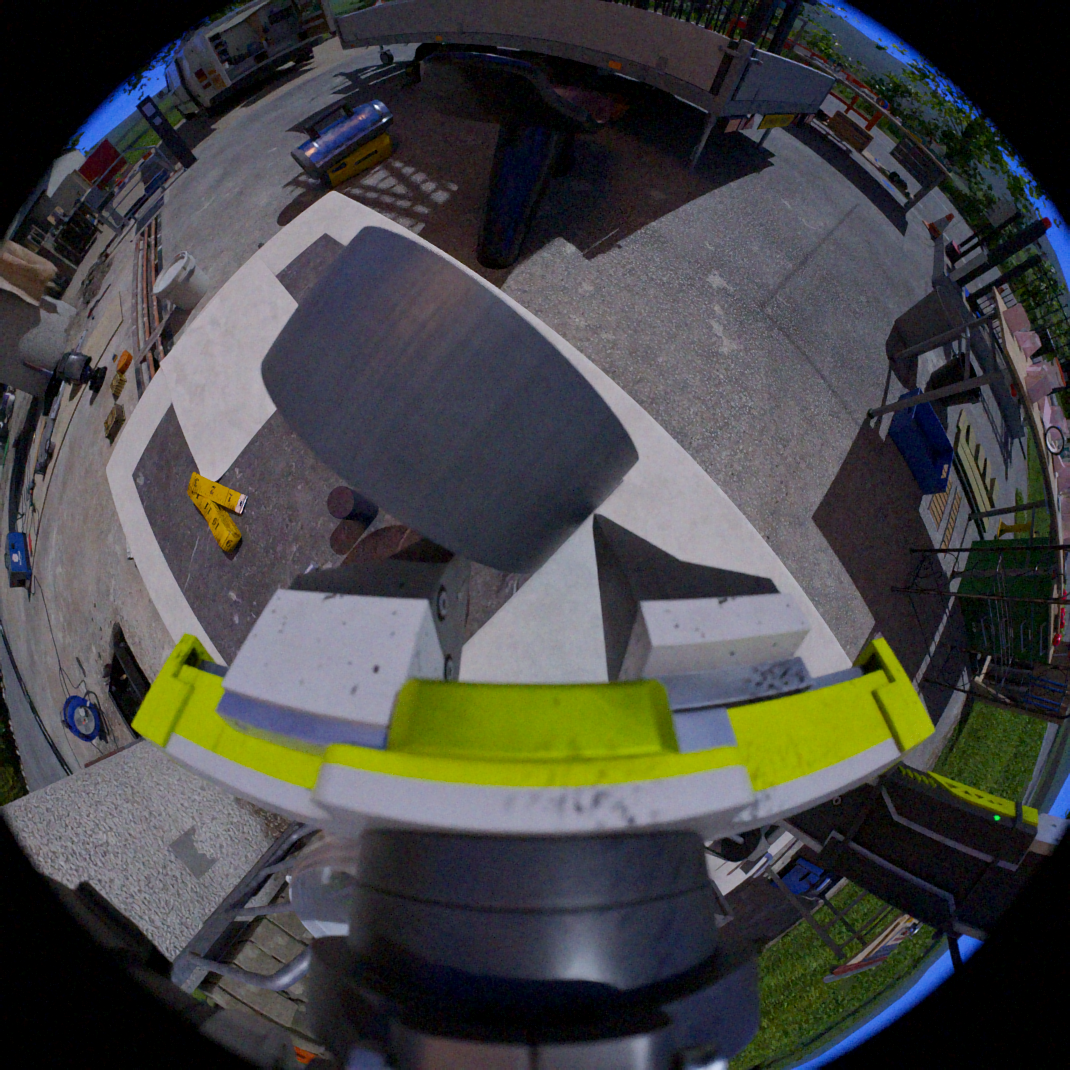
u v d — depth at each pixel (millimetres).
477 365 66
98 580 976
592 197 1136
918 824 66
